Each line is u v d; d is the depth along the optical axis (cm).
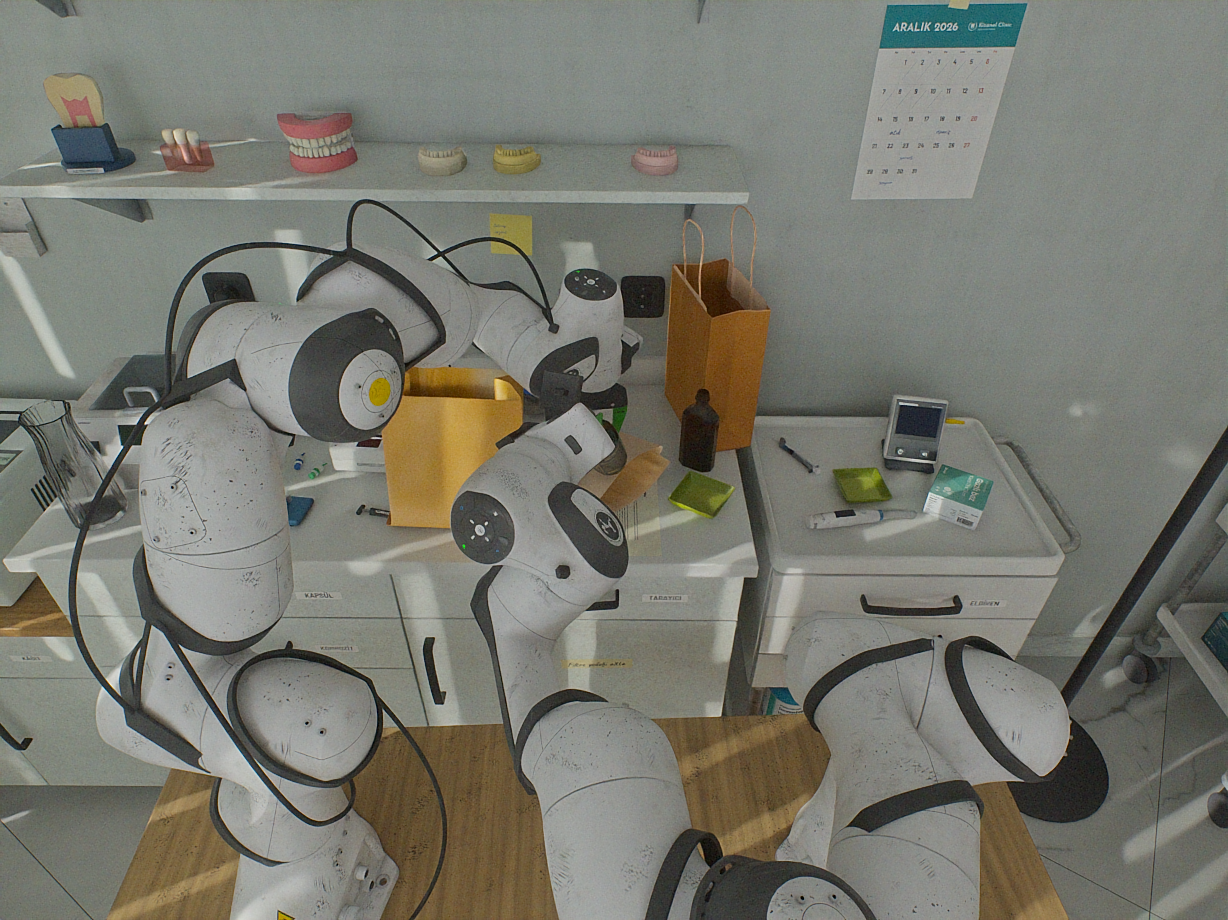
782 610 133.7
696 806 98.8
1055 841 172.4
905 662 70.3
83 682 148.3
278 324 63.1
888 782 60.7
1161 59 120.2
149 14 116.9
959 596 131.2
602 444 81.2
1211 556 179.4
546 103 124.5
